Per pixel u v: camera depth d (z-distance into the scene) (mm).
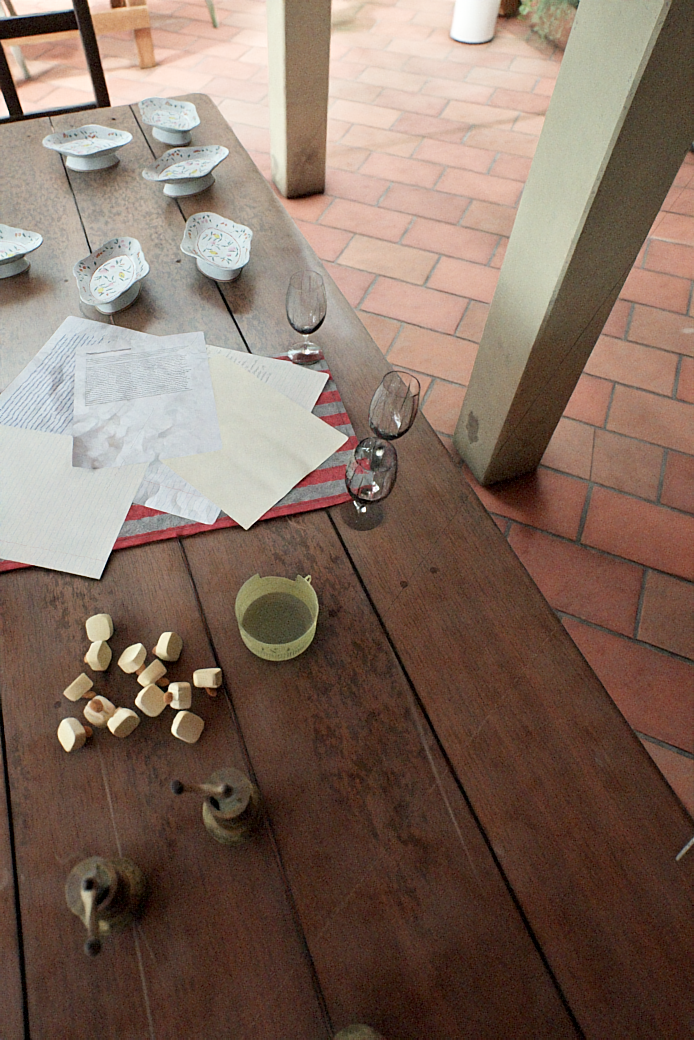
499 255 2577
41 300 1184
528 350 1491
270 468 928
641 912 613
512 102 3383
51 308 1169
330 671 758
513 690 740
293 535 872
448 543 860
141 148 1522
